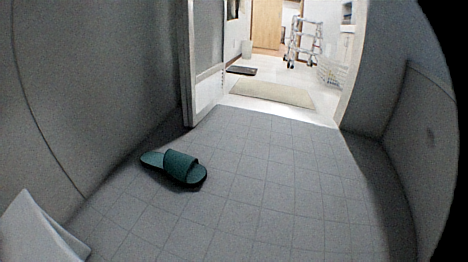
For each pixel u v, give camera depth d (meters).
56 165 0.331
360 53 0.506
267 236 0.370
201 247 0.356
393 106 0.524
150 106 0.693
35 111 0.250
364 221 0.340
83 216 0.396
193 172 0.527
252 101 0.997
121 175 0.538
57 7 0.197
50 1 0.169
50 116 0.294
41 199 0.284
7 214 0.117
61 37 0.252
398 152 0.472
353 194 0.431
